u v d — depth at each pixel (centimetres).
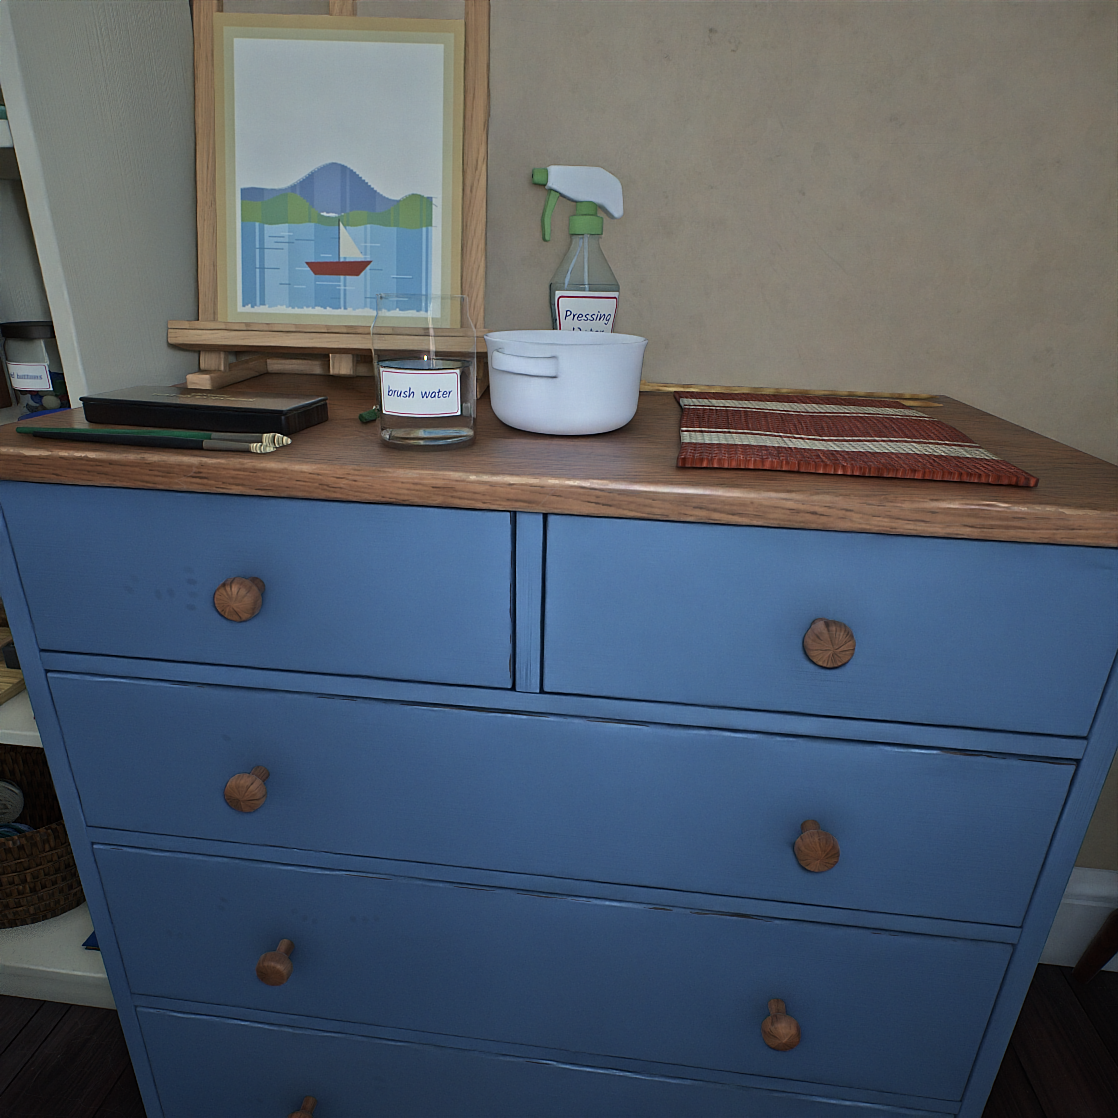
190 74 77.7
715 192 79.9
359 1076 69.7
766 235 80.8
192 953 66.0
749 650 48.8
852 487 44.4
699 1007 61.3
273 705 54.9
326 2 77.5
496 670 51.6
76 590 53.1
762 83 75.7
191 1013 69.6
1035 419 84.6
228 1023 69.0
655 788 53.7
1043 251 78.4
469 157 70.8
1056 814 50.7
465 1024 65.3
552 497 45.0
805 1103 64.1
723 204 80.2
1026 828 51.4
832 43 73.8
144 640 54.1
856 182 78.0
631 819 55.0
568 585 48.6
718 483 44.5
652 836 55.4
